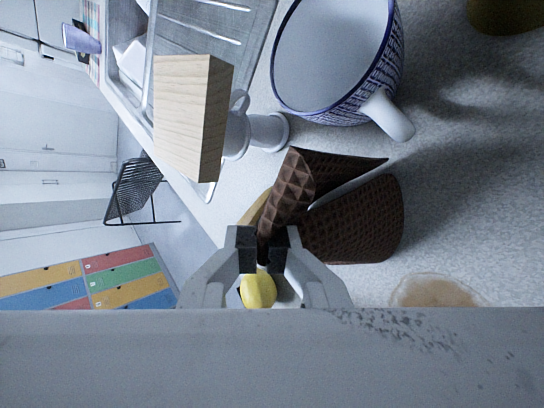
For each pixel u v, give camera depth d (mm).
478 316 54
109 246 3464
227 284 84
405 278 215
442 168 185
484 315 54
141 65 709
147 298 2605
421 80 188
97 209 3683
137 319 51
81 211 3526
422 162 194
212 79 141
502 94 157
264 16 293
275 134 270
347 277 258
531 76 147
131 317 51
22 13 1000
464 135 173
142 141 687
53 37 1104
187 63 150
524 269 160
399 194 166
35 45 1083
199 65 141
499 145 161
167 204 2781
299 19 150
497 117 160
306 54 178
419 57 187
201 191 465
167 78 173
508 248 164
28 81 2858
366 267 240
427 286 202
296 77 183
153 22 536
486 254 173
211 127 156
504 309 56
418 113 192
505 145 159
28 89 2903
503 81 156
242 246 84
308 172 72
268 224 84
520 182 156
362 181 232
